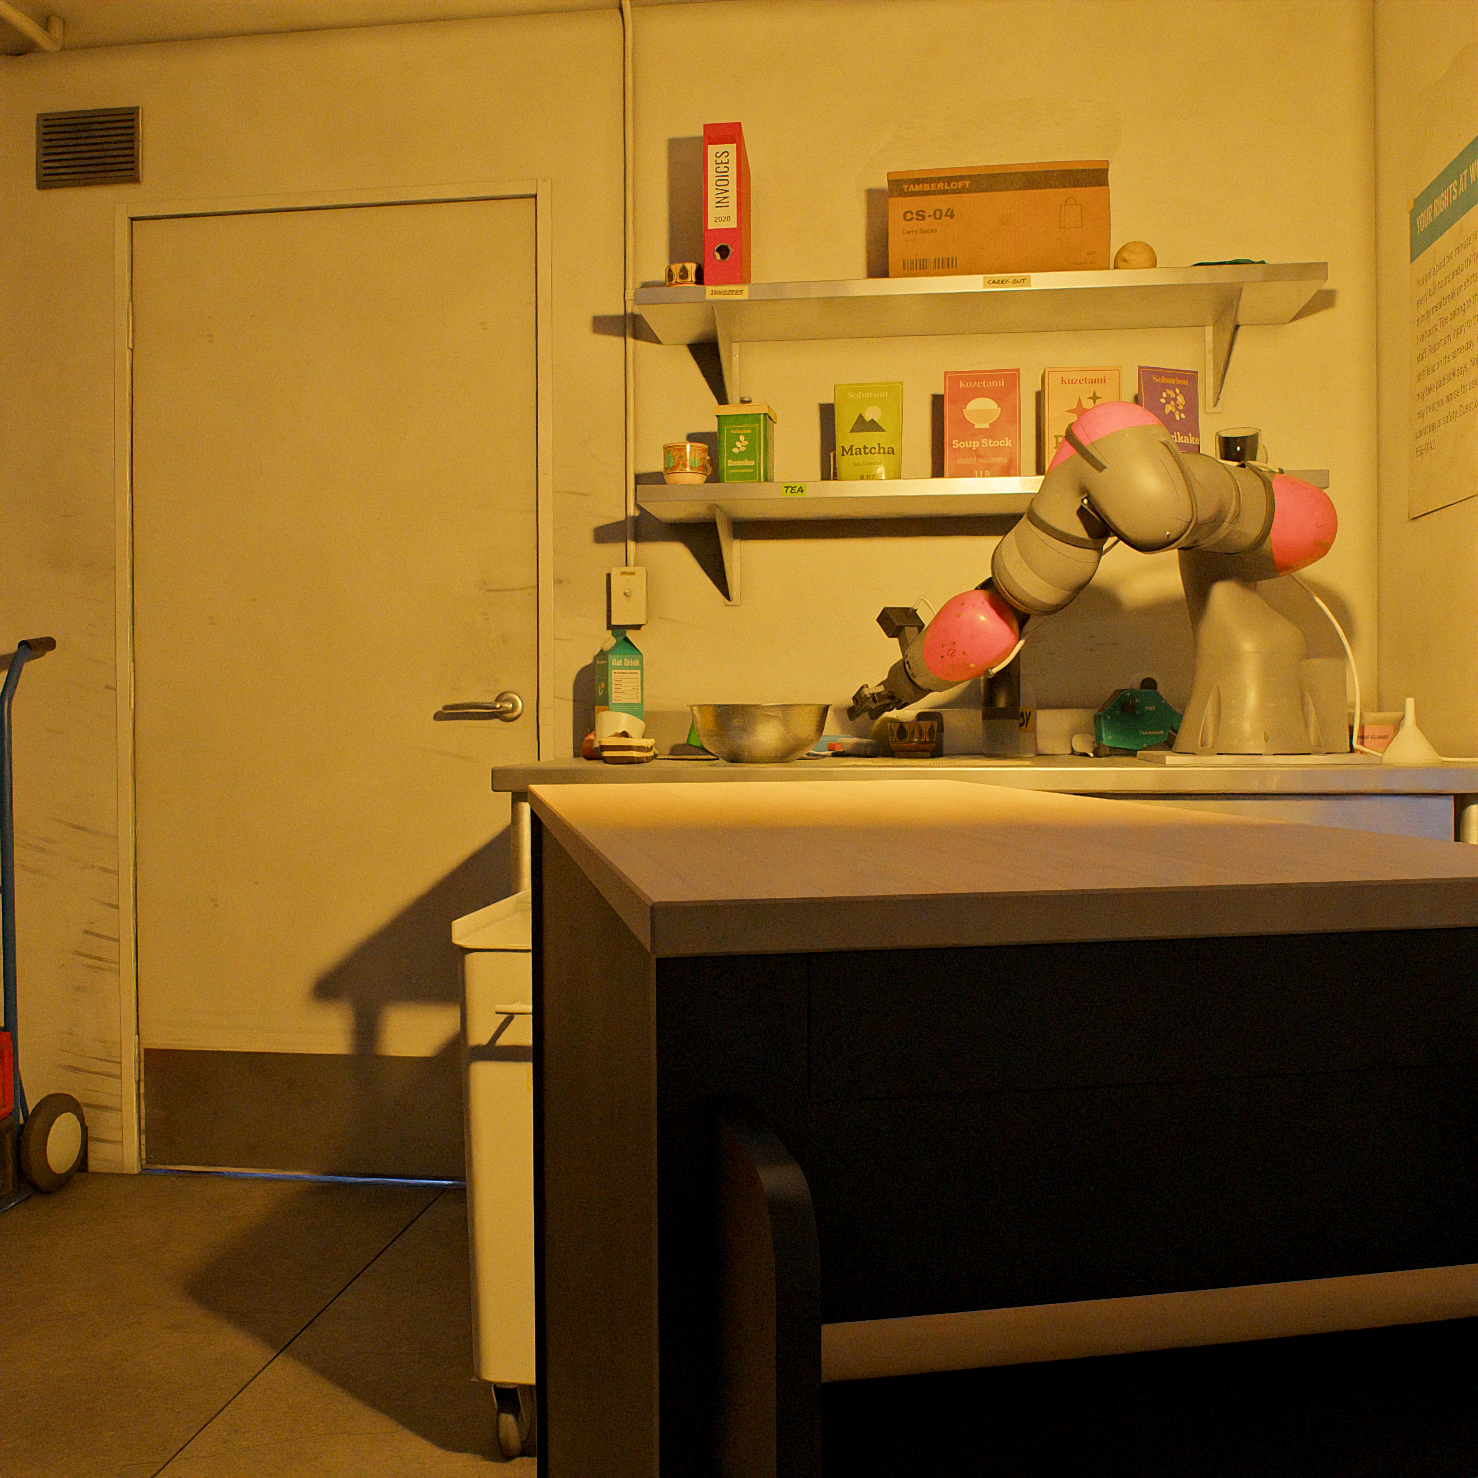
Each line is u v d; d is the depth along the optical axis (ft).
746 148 9.557
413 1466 6.172
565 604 9.751
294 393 10.016
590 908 2.637
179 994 10.184
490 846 9.887
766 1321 1.256
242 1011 10.127
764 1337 1.264
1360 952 1.682
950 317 8.993
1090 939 1.612
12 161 10.208
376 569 9.960
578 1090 2.947
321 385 9.991
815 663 9.548
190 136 10.039
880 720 8.983
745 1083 1.546
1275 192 9.143
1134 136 9.246
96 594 10.171
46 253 10.185
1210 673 7.485
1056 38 9.298
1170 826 2.529
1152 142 9.233
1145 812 2.905
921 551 9.452
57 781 10.228
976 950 1.592
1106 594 9.310
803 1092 1.558
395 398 9.927
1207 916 1.637
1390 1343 1.641
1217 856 1.980
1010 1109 1.609
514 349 9.818
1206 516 6.524
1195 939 1.642
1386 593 8.917
